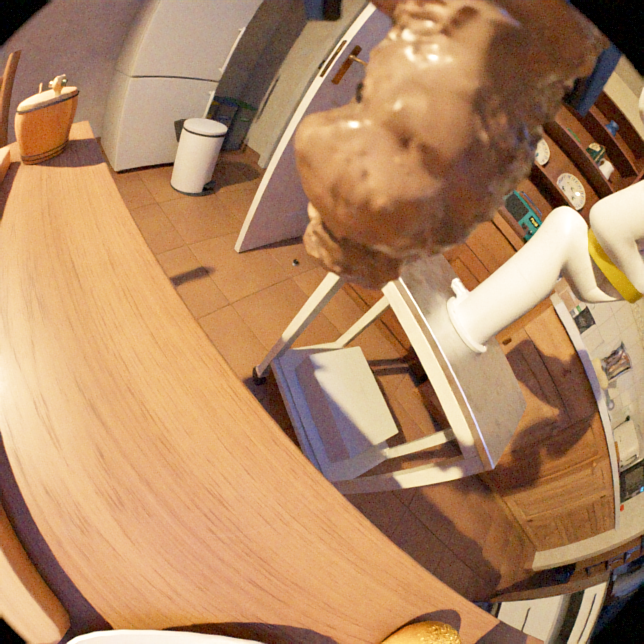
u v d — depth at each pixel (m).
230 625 0.059
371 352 1.350
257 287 1.215
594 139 0.461
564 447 0.775
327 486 0.122
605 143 0.389
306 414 0.743
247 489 0.104
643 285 0.133
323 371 0.727
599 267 0.208
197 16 0.523
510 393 0.427
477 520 1.060
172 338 0.125
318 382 0.704
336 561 0.099
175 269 1.043
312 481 0.120
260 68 1.464
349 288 1.484
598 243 0.193
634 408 0.701
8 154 0.083
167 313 0.131
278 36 1.198
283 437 0.127
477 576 0.827
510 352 0.874
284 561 0.090
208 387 0.122
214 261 1.173
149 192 1.207
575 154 0.576
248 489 0.104
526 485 0.975
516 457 0.985
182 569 0.069
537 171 0.763
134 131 0.980
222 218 1.366
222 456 0.107
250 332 1.067
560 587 0.377
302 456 0.126
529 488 0.964
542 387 0.810
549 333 0.730
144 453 0.091
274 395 0.969
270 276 1.295
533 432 0.891
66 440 0.073
